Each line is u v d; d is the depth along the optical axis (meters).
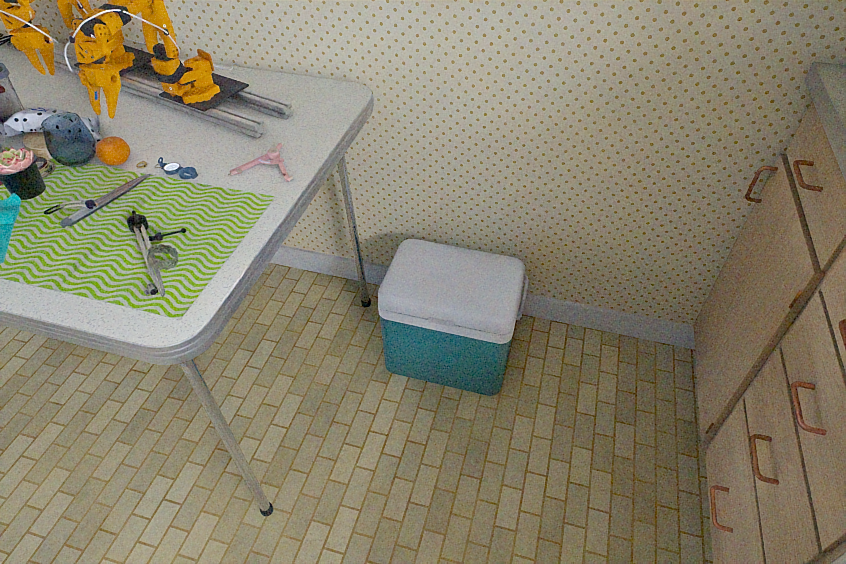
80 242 1.034
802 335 1.054
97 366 1.769
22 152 1.098
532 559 1.368
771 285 1.217
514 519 1.436
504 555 1.375
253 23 1.478
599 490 1.489
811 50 1.176
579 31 1.274
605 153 1.456
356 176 1.729
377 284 2.016
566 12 1.255
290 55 1.512
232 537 1.404
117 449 1.571
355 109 1.377
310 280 2.034
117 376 1.742
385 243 1.888
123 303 0.928
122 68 1.446
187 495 1.479
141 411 1.656
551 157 1.506
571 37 1.288
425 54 1.408
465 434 1.603
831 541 0.839
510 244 1.745
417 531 1.415
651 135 1.391
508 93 1.418
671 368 1.763
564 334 1.859
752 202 1.438
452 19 1.333
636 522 1.430
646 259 1.645
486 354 1.554
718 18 1.183
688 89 1.295
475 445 1.580
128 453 1.562
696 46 1.230
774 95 1.254
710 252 1.571
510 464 1.540
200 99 1.325
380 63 1.457
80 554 1.376
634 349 1.815
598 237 1.639
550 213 1.628
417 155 1.617
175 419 1.637
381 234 1.865
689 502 1.466
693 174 1.430
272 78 1.492
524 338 1.847
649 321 1.785
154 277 0.955
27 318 0.911
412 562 1.363
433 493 1.483
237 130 1.304
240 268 0.987
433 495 1.479
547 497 1.475
